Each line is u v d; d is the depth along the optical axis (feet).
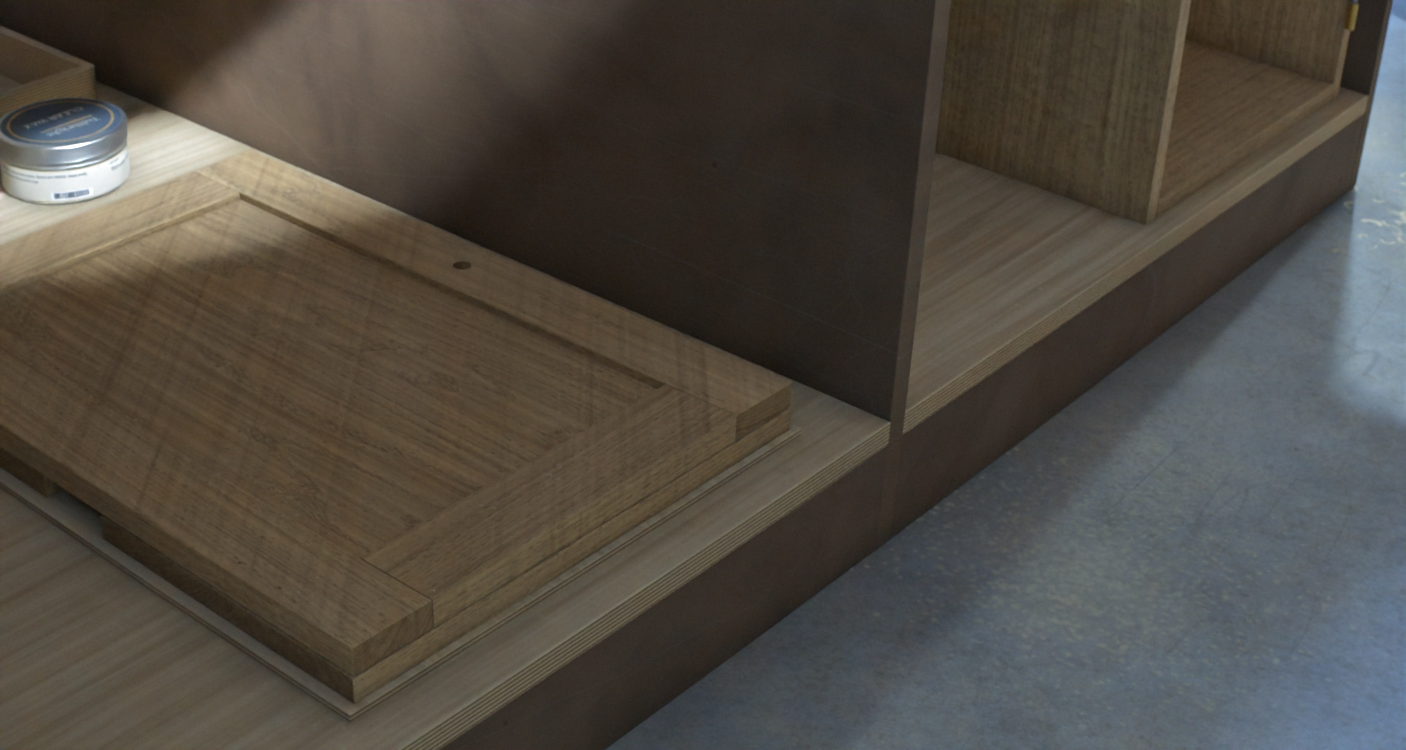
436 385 3.894
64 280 4.217
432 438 3.720
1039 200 5.087
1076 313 4.655
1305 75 5.870
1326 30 5.770
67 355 3.932
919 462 4.253
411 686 3.252
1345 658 3.961
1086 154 5.023
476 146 4.582
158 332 4.032
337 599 3.230
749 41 3.943
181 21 5.161
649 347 4.027
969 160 5.267
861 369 4.071
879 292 3.965
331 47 4.794
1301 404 4.879
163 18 5.210
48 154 4.726
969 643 3.964
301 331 4.062
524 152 4.485
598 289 4.492
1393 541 4.349
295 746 3.103
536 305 4.165
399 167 4.791
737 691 3.799
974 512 4.386
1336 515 4.435
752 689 3.807
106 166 4.828
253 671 3.262
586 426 3.784
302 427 3.733
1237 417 4.808
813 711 3.756
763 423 3.906
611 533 3.600
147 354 3.950
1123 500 4.455
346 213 4.522
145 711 3.154
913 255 3.898
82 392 3.807
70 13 5.500
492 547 3.383
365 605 3.219
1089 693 3.836
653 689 3.689
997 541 4.290
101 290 4.184
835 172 3.925
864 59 3.776
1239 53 5.988
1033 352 4.532
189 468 3.552
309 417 3.766
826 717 3.742
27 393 3.756
